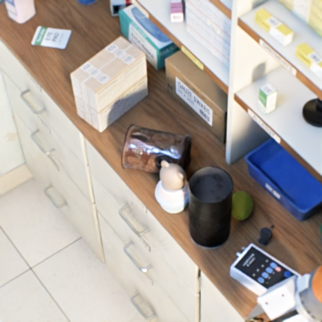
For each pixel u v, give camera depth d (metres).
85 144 2.382
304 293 1.650
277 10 1.797
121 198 2.355
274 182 2.173
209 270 2.034
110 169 2.302
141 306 2.799
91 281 3.030
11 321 2.949
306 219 2.108
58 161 2.742
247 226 2.102
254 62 1.949
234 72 1.927
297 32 1.757
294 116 1.935
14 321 2.948
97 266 3.065
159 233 2.225
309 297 1.636
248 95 1.977
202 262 2.047
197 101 2.239
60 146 2.624
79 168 2.568
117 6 2.545
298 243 2.069
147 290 2.628
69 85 2.395
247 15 1.791
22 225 3.179
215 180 2.006
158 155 2.119
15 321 2.948
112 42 2.488
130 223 2.293
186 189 2.081
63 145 2.588
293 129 1.913
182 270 2.221
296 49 1.703
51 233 3.154
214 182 2.013
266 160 2.212
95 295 2.997
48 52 2.474
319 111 1.913
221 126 2.203
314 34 1.752
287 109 1.948
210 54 2.057
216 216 1.955
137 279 2.663
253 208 2.133
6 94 2.918
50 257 3.094
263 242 2.060
